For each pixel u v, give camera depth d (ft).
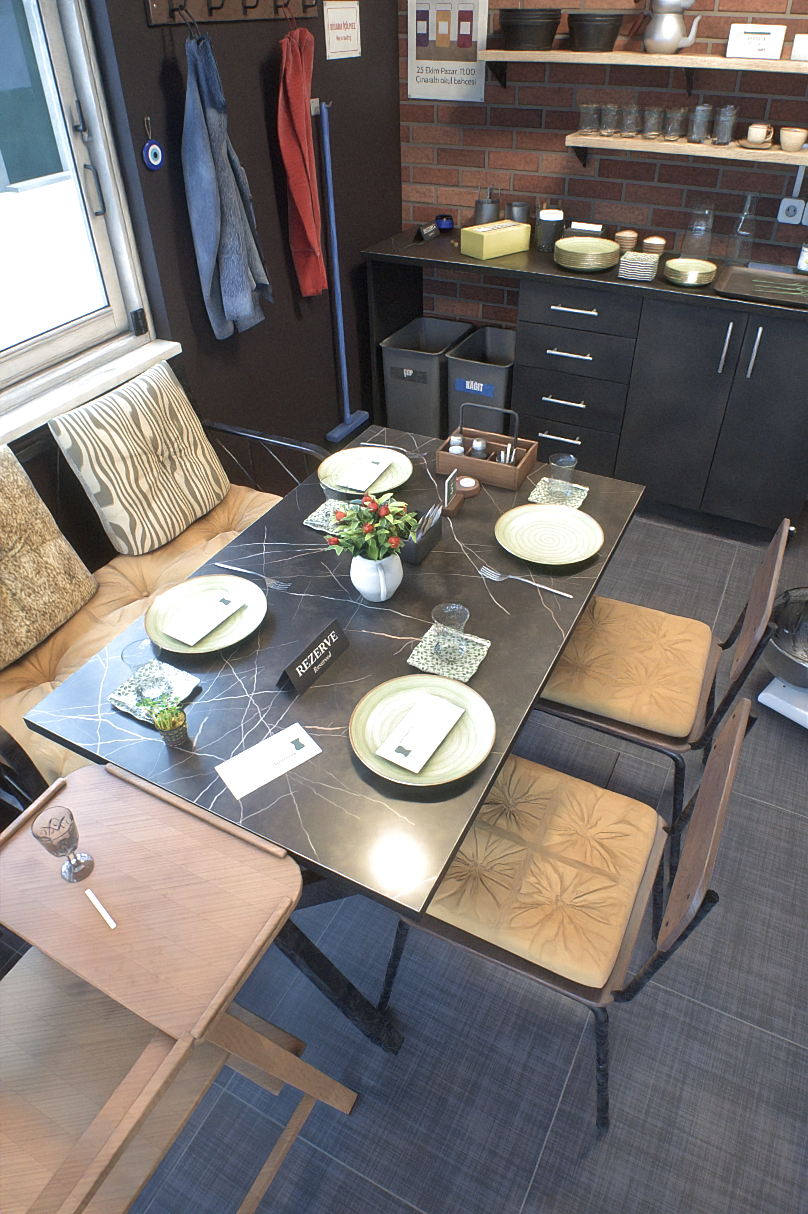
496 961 3.927
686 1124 4.529
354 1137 4.527
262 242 8.070
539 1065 4.833
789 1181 4.257
